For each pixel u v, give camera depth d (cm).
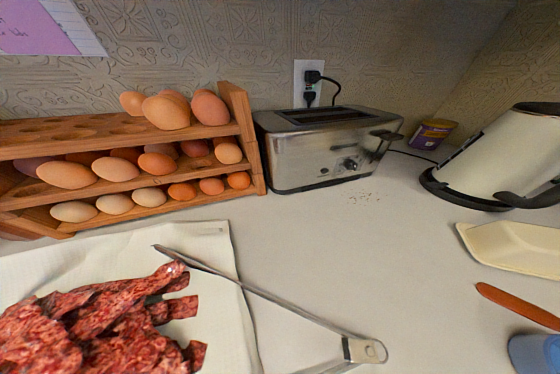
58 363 12.3
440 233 28.8
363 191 38.2
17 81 23.9
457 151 34.0
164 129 21.1
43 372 11.8
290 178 31.8
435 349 17.1
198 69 29.5
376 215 32.2
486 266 24.1
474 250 25.3
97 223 27.6
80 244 22.2
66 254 21.1
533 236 21.7
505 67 44.3
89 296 17.0
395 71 42.8
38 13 20.2
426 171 42.0
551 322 18.5
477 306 20.1
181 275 21.2
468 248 25.2
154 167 23.8
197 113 21.1
